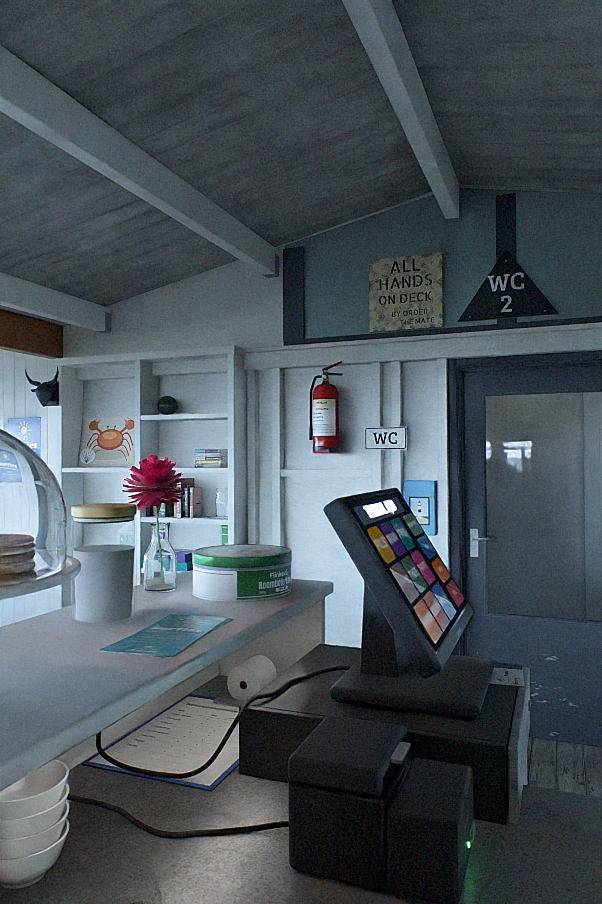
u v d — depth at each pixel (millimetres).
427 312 3548
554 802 895
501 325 3420
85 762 1013
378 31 1966
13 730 616
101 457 4318
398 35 2182
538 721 3420
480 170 3356
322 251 3817
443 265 3559
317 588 1282
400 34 2211
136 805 892
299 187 3301
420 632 886
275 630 1383
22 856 706
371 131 2906
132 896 707
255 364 3900
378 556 917
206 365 4022
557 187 3361
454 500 3521
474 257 3500
